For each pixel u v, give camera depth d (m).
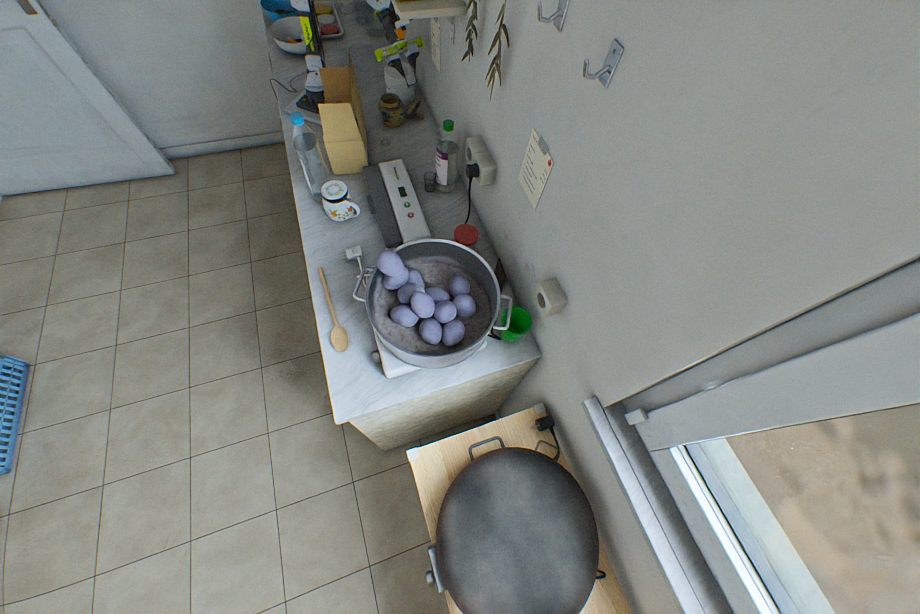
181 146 2.361
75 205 2.171
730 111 0.384
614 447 0.761
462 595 0.777
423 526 1.554
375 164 1.272
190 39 1.927
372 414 0.977
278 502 1.550
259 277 2.051
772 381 0.445
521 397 1.347
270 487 1.573
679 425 0.622
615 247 0.621
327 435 1.693
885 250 0.297
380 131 1.442
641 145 0.509
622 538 0.865
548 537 0.821
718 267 0.444
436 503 0.948
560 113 0.670
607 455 0.761
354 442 1.689
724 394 0.518
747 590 0.572
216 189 2.320
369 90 1.559
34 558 1.395
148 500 1.514
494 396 1.381
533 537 0.817
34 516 1.457
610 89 0.537
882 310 0.346
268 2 1.721
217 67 2.070
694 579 0.661
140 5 1.759
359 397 0.953
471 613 0.767
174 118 2.219
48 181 2.154
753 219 0.389
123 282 1.965
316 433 1.693
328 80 1.231
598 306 0.716
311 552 1.477
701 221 0.450
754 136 0.368
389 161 1.282
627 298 0.625
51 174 2.125
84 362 1.753
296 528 1.512
